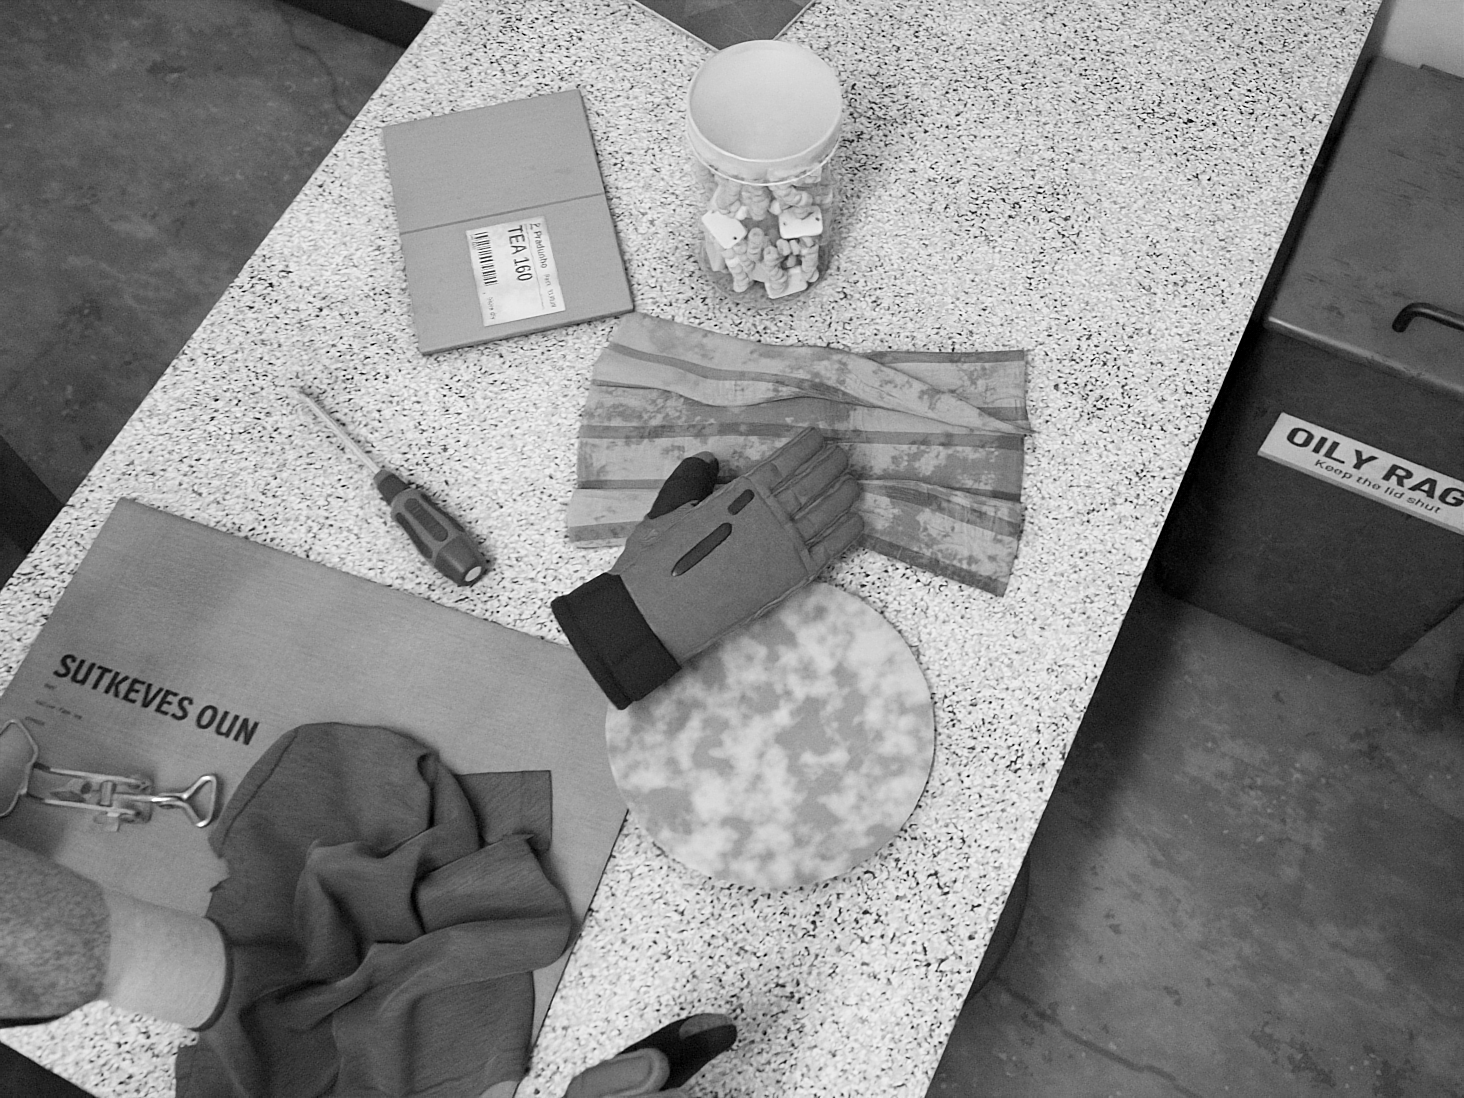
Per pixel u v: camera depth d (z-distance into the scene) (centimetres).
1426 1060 162.5
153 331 205.0
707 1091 92.6
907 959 95.7
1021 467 110.0
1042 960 167.8
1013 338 114.8
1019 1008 165.7
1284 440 147.1
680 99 125.2
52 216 213.5
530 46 128.0
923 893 97.4
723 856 97.4
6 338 205.0
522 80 126.4
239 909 97.0
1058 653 104.1
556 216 119.3
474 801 99.8
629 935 96.7
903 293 116.8
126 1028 94.9
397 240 119.8
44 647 105.3
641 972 95.7
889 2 129.2
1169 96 124.3
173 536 108.7
